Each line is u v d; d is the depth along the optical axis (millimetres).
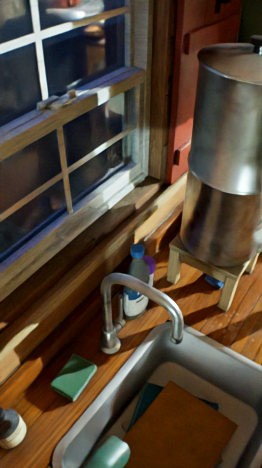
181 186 1091
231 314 1009
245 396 960
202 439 877
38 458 734
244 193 772
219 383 999
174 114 912
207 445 866
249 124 669
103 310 826
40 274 799
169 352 1046
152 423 911
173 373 1050
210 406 942
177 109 901
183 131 980
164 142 967
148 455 852
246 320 995
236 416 953
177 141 975
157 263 1145
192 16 777
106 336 885
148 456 851
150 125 960
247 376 912
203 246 910
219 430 895
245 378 921
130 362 905
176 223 1218
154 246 1141
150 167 1045
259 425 903
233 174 749
